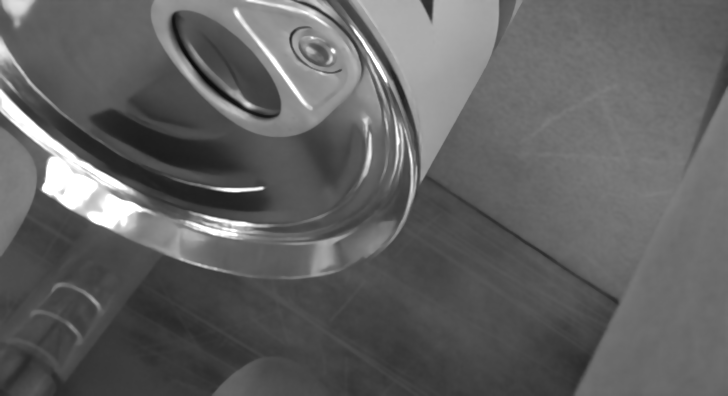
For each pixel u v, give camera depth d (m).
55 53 0.130
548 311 0.303
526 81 0.267
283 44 0.115
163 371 0.235
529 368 0.289
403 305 0.278
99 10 0.122
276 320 0.256
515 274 0.304
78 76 0.132
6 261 0.229
